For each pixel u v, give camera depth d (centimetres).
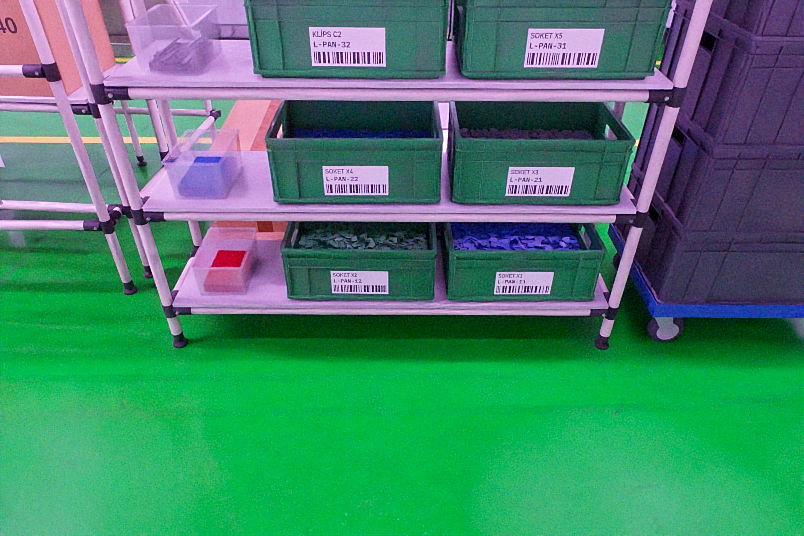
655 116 154.1
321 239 161.1
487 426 139.0
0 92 153.0
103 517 119.6
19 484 125.7
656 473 128.8
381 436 136.5
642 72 115.6
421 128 153.1
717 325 169.2
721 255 142.5
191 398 145.7
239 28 447.8
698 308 150.7
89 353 158.5
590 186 131.5
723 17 121.5
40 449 133.0
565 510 121.4
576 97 117.6
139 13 134.8
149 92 117.2
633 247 140.2
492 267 145.6
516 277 147.6
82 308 174.0
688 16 137.5
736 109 119.3
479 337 164.5
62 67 150.9
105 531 117.1
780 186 130.8
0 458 131.0
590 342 163.1
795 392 148.3
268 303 151.6
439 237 180.9
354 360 156.8
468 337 164.5
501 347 161.2
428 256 143.4
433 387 149.1
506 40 112.1
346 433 137.2
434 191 132.1
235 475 127.8
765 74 115.4
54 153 262.3
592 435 137.1
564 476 128.0
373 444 134.7
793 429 138.8
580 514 120.7
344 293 151.0
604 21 110.0
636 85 116.1
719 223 136.8
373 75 117.1
